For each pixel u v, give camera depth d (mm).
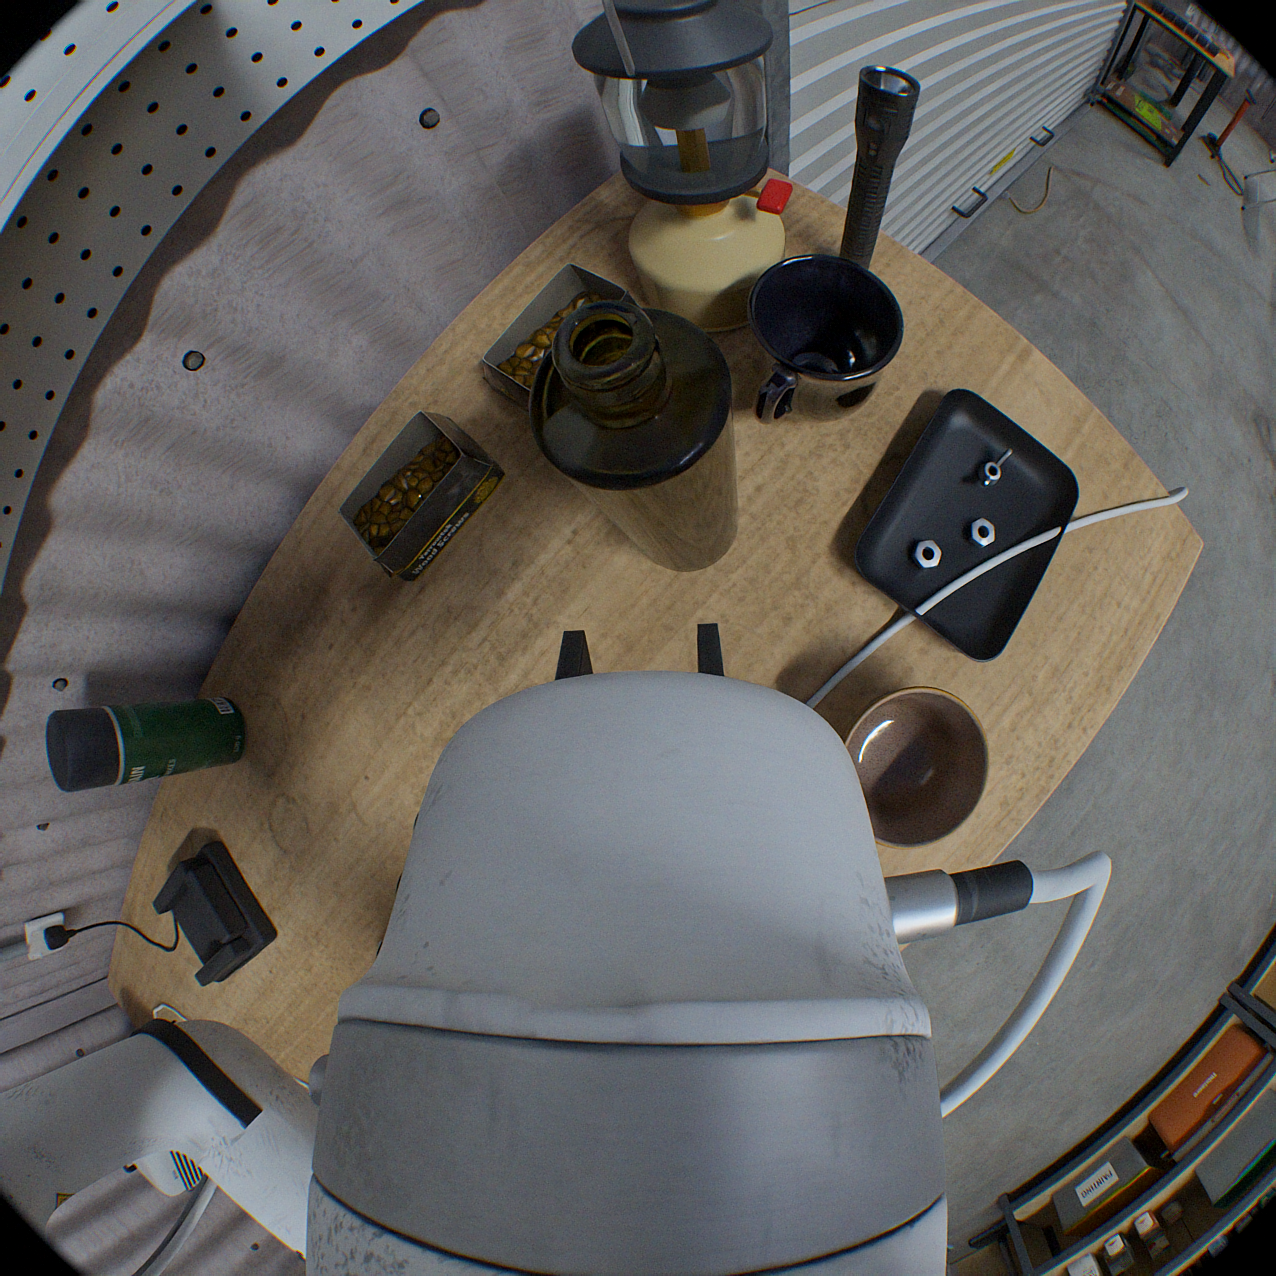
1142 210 971
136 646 358
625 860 58
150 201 132
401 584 405
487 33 203
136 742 308
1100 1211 571
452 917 57
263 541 422
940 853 328
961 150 727
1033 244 1089
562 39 229
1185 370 984
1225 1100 497
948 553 330
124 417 230
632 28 132
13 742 262
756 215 283
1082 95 858
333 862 416
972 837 324
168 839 469
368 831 408
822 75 357
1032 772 317
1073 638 313
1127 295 1022
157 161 117
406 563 373
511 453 391
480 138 280
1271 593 914
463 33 186
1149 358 1017
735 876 57
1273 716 902
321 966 421
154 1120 92
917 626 336
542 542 384
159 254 176
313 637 422
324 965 420
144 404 236
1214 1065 671
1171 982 937
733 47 135
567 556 380
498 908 56
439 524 369
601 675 84
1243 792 925
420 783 399
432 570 400
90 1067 85
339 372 366
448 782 77
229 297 240
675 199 237
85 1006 471
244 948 395
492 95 247
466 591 394
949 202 956
